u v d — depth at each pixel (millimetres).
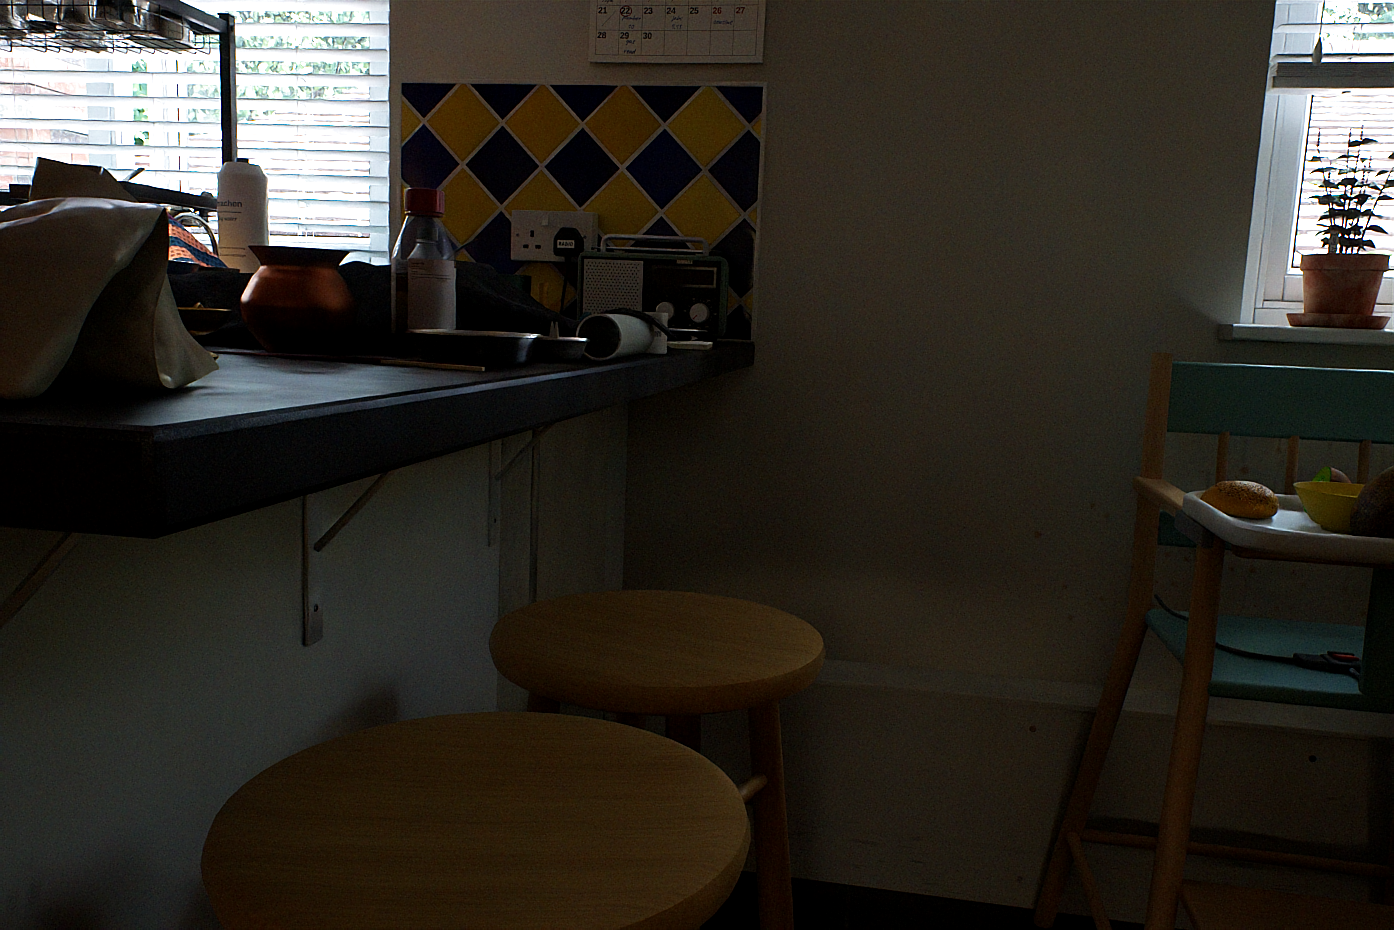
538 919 543
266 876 573
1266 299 1886
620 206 1902
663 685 895
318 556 906
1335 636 1455
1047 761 1791
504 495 1347
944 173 1811
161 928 744
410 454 560
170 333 503
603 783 709
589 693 899
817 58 1823
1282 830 1741
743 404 1916
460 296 976
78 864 661
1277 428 1520
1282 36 1818
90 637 658
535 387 749
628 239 1791
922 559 1895
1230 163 1735
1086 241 1786
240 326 940
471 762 733
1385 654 1202
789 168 1853
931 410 1862
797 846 1883
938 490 1876
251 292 869
